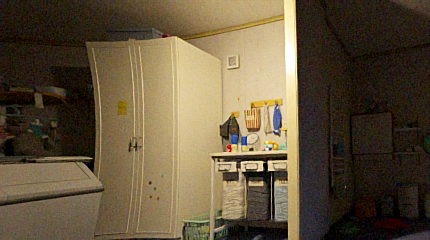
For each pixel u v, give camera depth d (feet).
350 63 13.105
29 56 13.354
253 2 8.755
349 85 12.745
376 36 11.156
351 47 12.108
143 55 8.967
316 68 7.955
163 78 8.671
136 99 9.015
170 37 8.616
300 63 6.853
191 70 8.981
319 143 7.923
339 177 9.377
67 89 12.915
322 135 8.207
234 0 8.683
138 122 8.949
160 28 10.618
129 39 9.719
